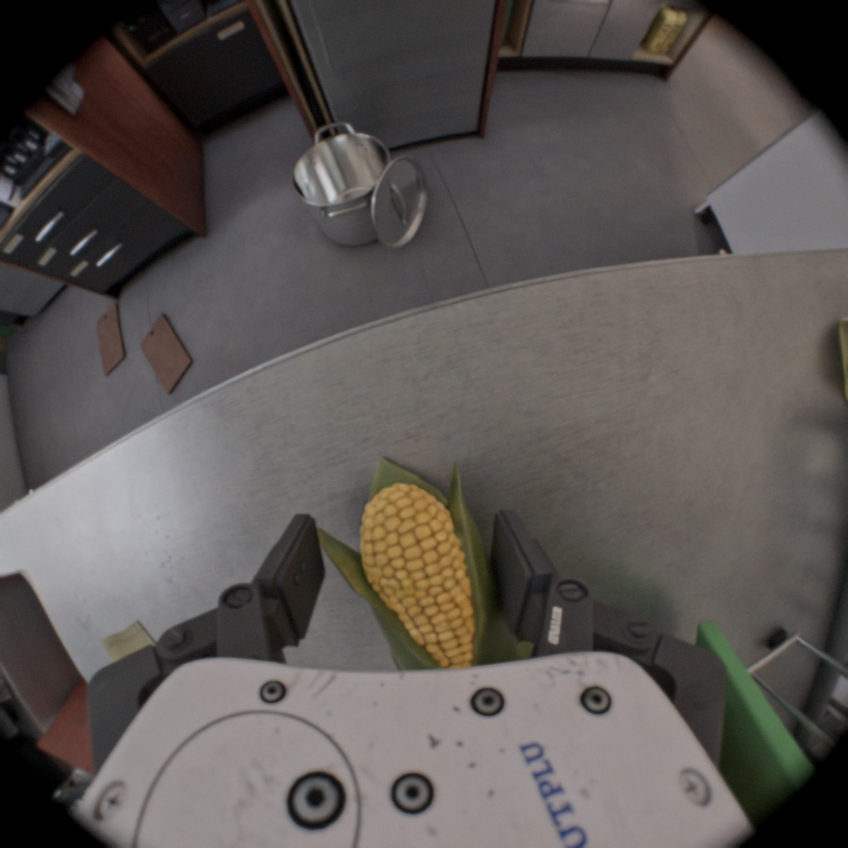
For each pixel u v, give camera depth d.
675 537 0.140
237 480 0.147
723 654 0.098
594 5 0.487
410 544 0.095
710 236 0.890
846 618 0.127
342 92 0.585
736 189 0.640
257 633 0.057
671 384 0.133
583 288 0.132
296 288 0.997
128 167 0.528
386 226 0.835
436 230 0.960
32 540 0.167
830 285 0.116
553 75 0.842
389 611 0.095
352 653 0.154
